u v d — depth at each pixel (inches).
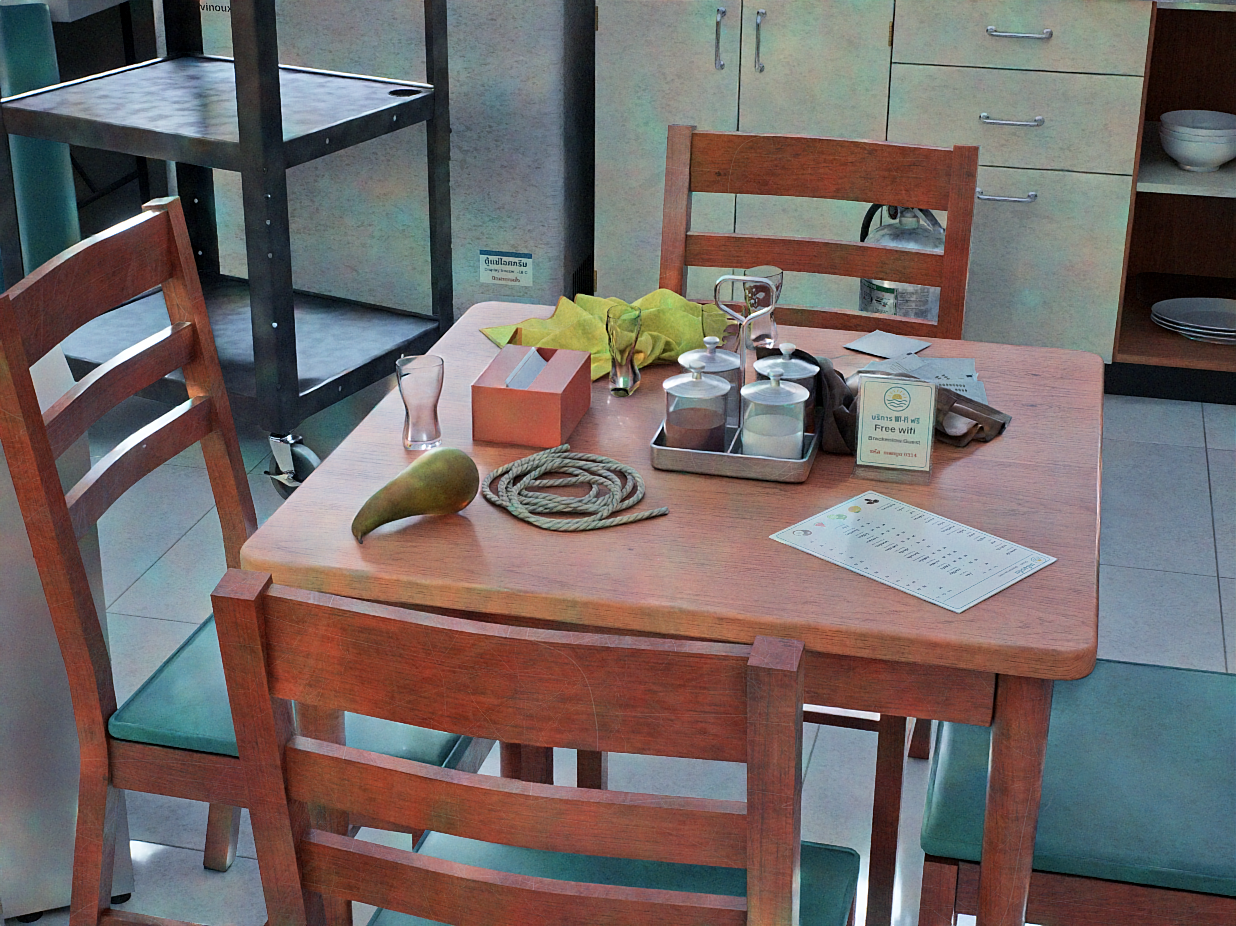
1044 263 161.35
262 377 141.10
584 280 178.86
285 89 151.87
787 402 74.31
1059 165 158.06
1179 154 160.22
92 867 84.60
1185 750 79.80
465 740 80.47
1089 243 159.86
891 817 94.76
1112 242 159.40
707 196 165.90
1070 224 159.64
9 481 89.27
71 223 174.91
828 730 115.78
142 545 138.13
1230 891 71.93
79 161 204.89
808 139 101.86
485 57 164.58
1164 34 174.64
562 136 166.45
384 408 81.92
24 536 90.48
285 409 141.74
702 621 65.50
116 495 84.86
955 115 158.50
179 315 90.30
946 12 155.61
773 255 103.76
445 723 53.04
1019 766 66.24
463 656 52.06
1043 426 80.68
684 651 50.83
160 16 170.02
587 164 175.65
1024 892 68.52
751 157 102.71
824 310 103.73
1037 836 74.05
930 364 83.43
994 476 75.90
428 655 52.40
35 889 97.37
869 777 111.10
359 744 79.69
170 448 89.00
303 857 58.56
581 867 71.89
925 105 158.76
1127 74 154.17
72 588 79.40
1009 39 155.26
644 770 111.59
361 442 78.52
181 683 83.91
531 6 162.01
